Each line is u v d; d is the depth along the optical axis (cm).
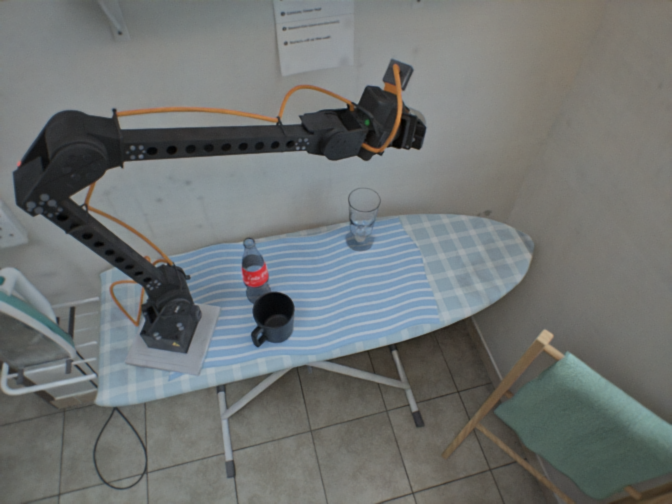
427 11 92.0
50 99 86.1
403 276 118.3
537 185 139.6
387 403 187.6
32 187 60.1
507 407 119.0
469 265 121.0
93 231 72.3
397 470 173.0
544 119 125.3
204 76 90.6
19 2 72.5
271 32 87.2
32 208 61.8
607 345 122.9
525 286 156.8
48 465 170.2
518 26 100.1
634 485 122.4
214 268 118.1
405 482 170.6
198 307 103.7
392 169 125.4
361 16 89.3
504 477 172.4
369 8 88.4
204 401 186.0
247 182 115.5
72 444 174.9
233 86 94.0
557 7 98.8
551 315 145.3
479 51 102.6
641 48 95.5
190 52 86.2
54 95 85.7
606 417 92.9
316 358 105.7
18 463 170.2
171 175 107.6
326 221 135.5
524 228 150.8
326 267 119.3
